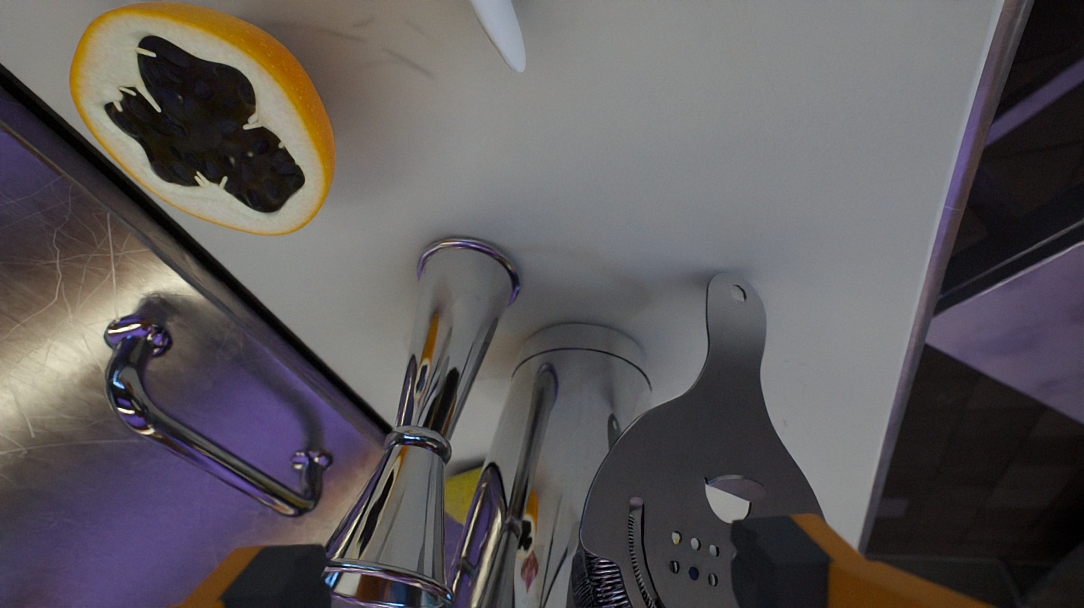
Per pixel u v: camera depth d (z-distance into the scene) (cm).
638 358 23.8
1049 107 102.3
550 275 22.1
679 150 17.1
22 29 16.7
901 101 15.2
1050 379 51.1
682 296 22.1
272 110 13.8
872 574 7.8
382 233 21.4
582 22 14.5
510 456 19.7
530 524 17.1
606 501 14.4
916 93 15.0
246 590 8.2
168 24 12.4
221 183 16.0
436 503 15.4
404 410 17.3
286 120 13.9
